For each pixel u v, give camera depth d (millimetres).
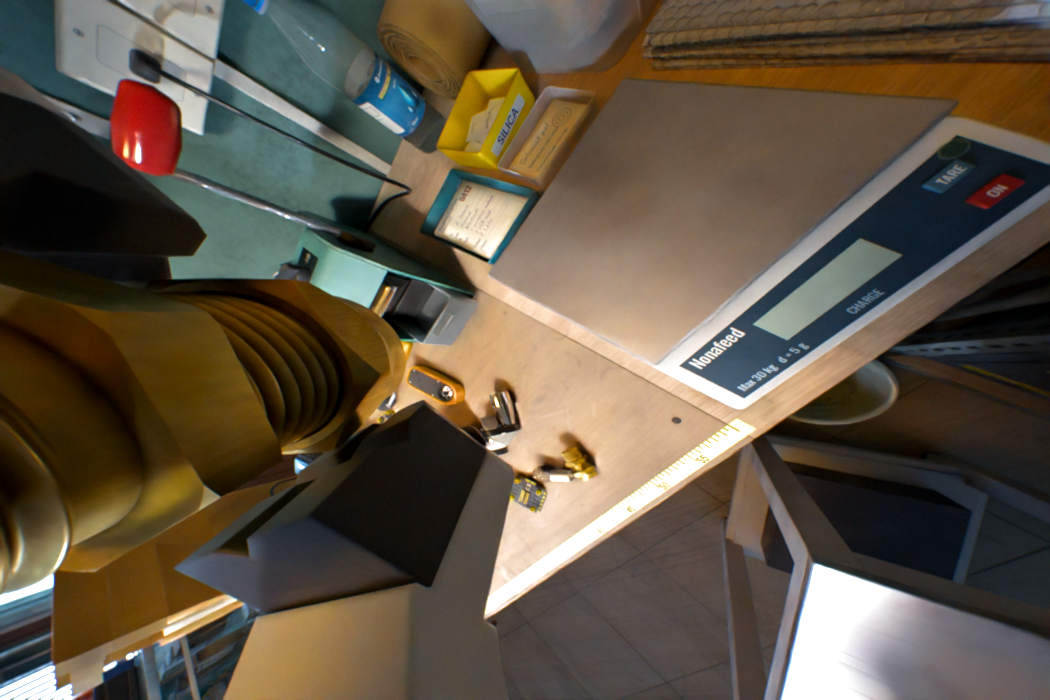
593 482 305
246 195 241
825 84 208
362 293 287
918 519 540
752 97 189
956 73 178
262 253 468
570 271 259
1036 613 227
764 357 207
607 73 290
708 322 215
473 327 390
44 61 264
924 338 499
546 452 334
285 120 379
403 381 473
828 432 781
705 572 937
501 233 358
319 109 391
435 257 428
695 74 250
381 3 358
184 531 363
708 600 934
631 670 1066
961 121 153
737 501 777
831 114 170
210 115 340
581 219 253
